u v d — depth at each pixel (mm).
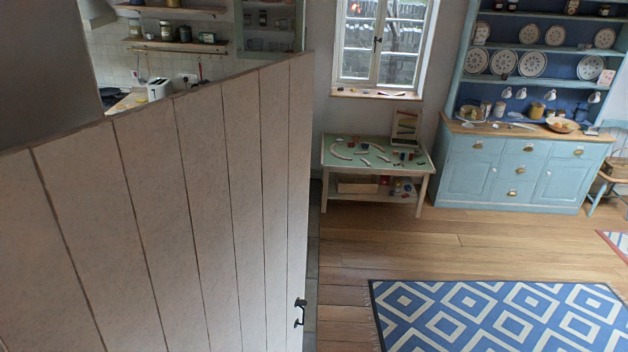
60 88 833
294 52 3420
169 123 786
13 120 709
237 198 1068
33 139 761
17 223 596
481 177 3879
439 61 3748
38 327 679
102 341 816
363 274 3203
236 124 967
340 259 3340
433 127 4106
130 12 3576
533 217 4016
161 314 946
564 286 3195
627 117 4006
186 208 906
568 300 3068
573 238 3752
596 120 3804
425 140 4187
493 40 3626
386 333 2722
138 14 3583
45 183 613
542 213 4086
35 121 764
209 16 3579
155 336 952
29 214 607
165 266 906
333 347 2614
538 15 3325
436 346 2654
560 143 3666
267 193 1194
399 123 3992
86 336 774
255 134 1048
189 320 1052
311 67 1186
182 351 1068
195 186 909
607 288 3200
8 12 685
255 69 973
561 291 3146
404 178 4222
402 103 3975
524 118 3894
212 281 1088
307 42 3683
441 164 3900
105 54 3765
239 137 993
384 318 2830
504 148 3705
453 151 3734
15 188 578
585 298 3095
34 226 619
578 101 3915
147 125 742
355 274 3198
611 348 2711
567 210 4064
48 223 637
